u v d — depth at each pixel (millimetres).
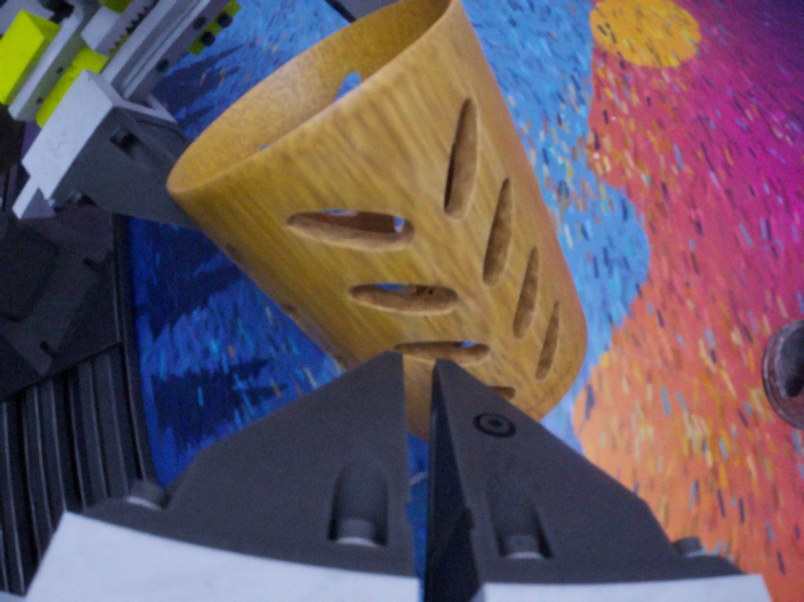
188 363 402
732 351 304
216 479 62
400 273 101
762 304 307
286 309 131
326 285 103
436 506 89
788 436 275
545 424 322
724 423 291
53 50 137
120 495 334
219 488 61
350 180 86
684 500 283
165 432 387
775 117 346
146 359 414
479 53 97
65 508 344
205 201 92
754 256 319
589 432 313
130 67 149
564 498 70
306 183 85
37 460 364
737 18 386
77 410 405
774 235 319
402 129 85
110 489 346
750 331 304
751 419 286
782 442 275
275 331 392
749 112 354
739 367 299
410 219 94
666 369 312
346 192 88
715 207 338
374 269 99
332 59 144
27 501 381
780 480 268
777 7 380
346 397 90
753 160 341
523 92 410
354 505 67
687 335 316
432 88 85
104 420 359
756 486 271
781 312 301
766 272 313
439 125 88
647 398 310
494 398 99
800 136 336
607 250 349
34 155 144
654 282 333
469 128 97
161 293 433
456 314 111
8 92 138
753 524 264
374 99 80
